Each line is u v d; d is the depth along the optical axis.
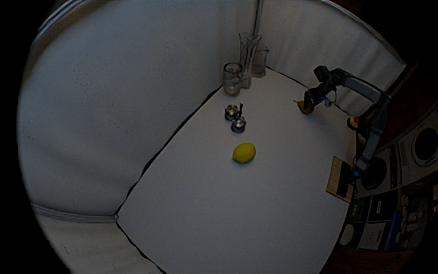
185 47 0.352
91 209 0.174
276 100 0.693
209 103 0.648
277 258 0.289
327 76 0.425
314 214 0.384
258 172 0.482
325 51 0.537
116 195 0.301
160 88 0.360
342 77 0.359
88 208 0.160
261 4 0.497
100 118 0.195
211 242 0.325
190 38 0.348
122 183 0.332
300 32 0.546
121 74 0.211
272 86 0.755
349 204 0.389
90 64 0.118
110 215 0.272
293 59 0.711
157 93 0.359
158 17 0.201
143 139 0.380
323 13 0.373
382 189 0.627
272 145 0.548
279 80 0.796
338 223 0.343
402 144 0.535
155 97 0.359
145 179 0.420
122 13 0.117
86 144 0.166
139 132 0.350
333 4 0.288
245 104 0.659
